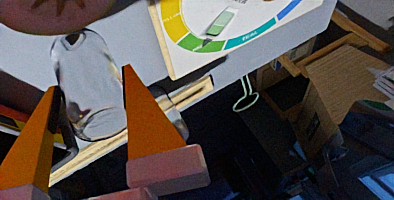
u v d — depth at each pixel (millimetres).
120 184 3045
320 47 2094
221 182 5282
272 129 2219
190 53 292
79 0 161
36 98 271
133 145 122
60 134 305
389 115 1450
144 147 120
